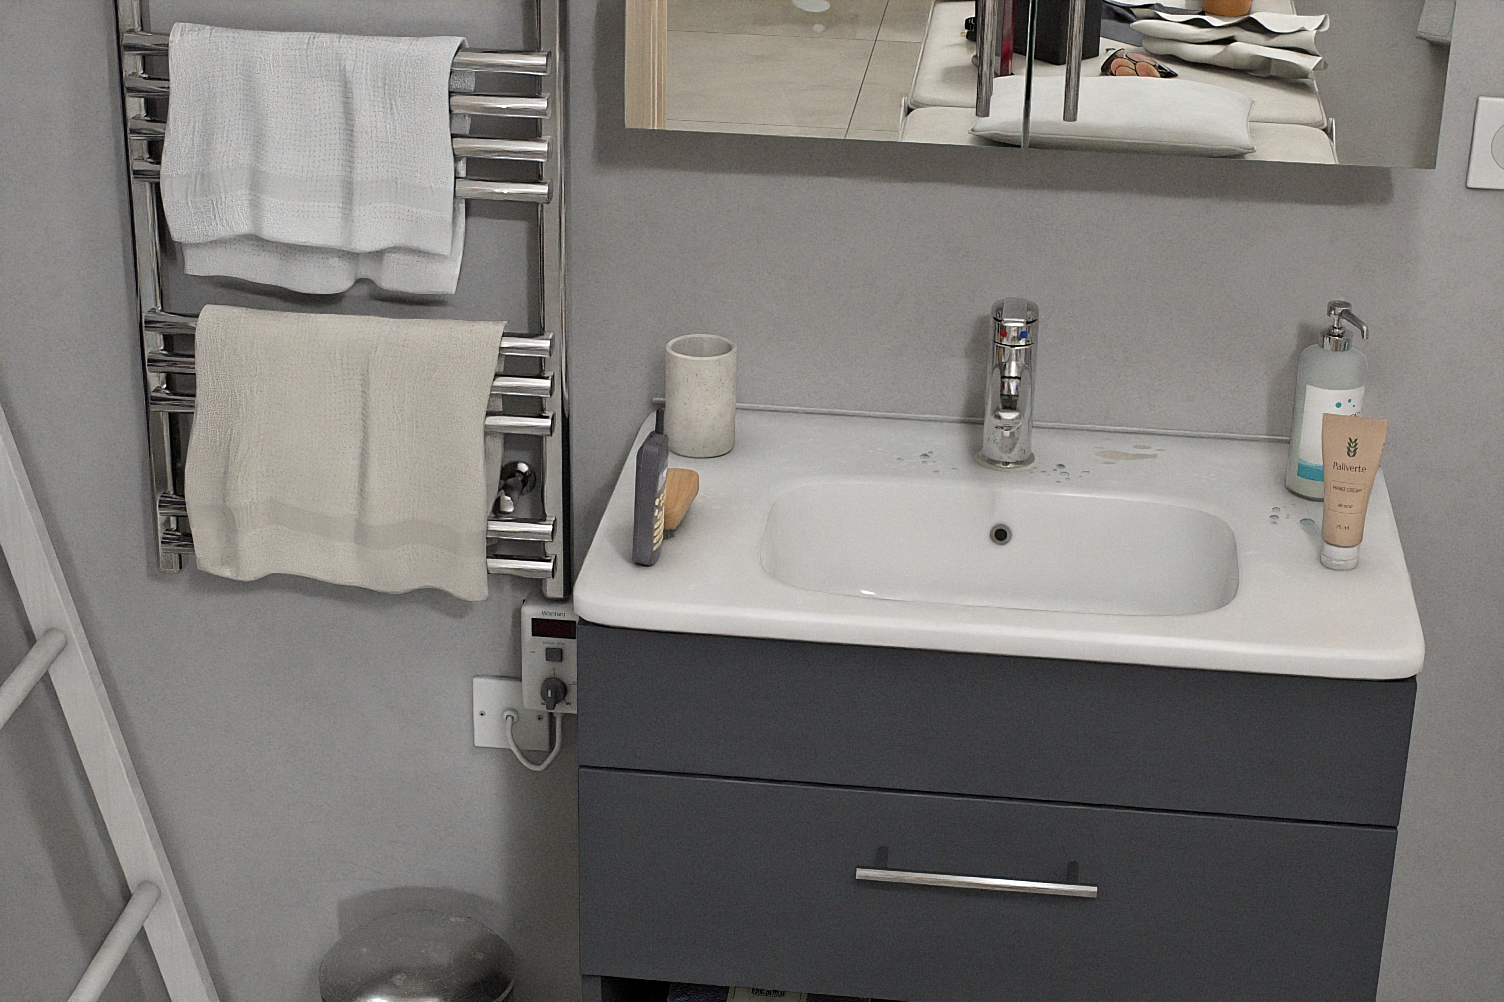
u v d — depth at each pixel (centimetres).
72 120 257.3
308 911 290.4
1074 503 243.7
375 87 242.4
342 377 254.3
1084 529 244.4
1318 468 241.1
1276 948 227.2
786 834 228.3
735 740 225.3
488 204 255.8
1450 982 277.4
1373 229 246.8
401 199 246.5
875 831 227.2
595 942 234.9
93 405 269.1
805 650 221.2
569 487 258.8
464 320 260.8
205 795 286.0
